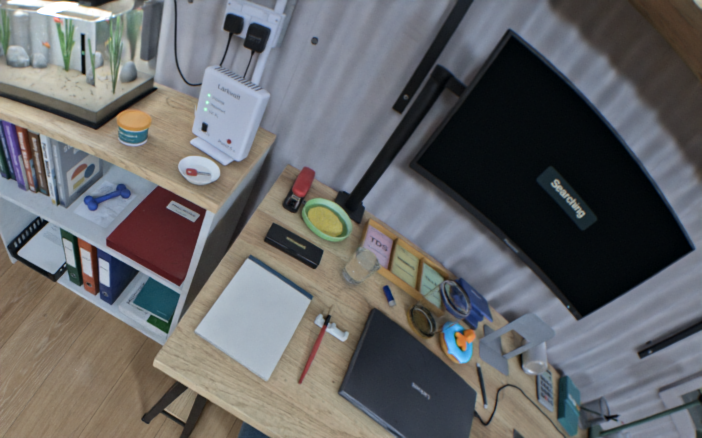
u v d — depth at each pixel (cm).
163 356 58.1
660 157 21.7
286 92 68.9
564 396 66.1
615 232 31.3
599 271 38.1
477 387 64.8
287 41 57.8
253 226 71.2
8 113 69.2
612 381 60.0
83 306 142.0
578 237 38.0
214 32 64.3
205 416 131.7
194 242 99.7
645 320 42.2
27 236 140.2
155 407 104.7
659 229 23.6
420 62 45.6
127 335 139.7
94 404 128.3
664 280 33.3
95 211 104.2
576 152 29.2
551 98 26.7
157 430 127.7
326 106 66.8
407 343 63.1
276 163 85.9
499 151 39.4
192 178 65.3
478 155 42.6
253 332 60.9
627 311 46.5
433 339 67.5
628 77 18.6
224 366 58.8
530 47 23.6
